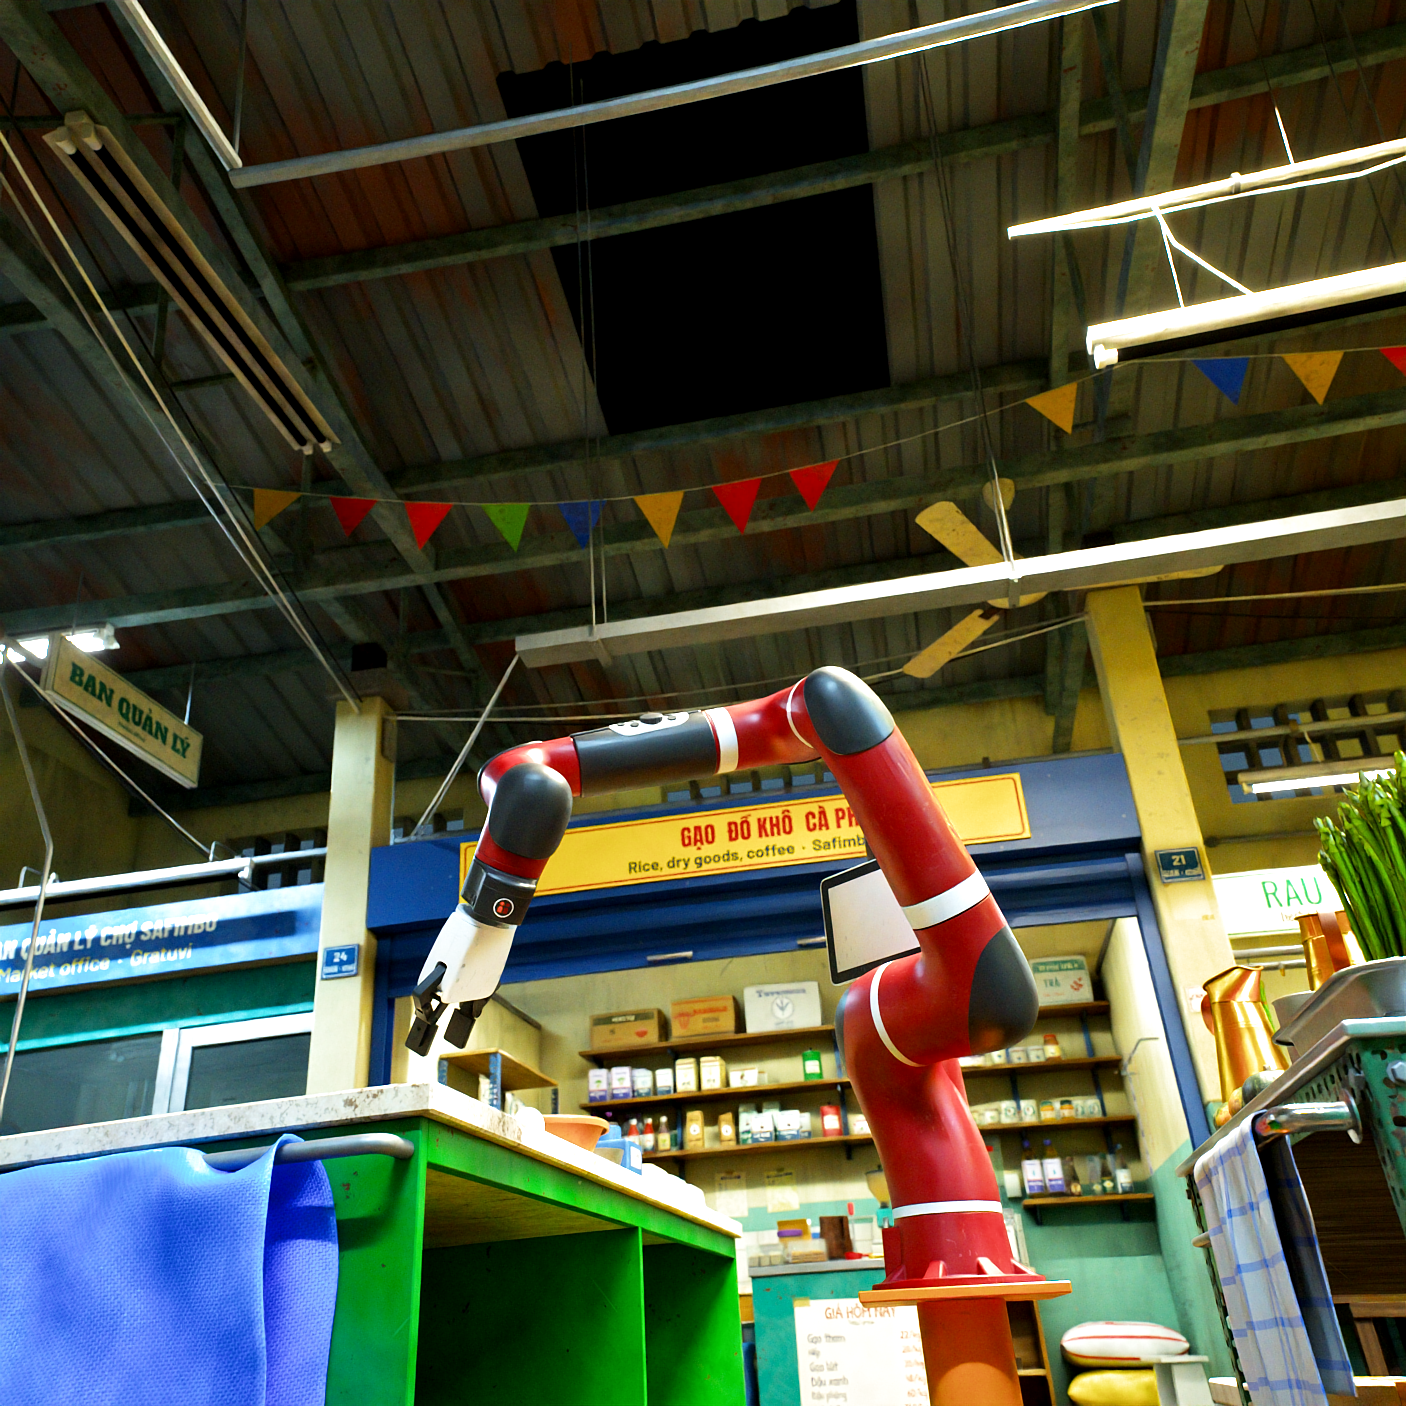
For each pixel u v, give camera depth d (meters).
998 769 5.229
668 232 5.756
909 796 1.601
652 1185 2.173
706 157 5.510
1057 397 4.568
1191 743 5.578
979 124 5.436
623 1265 2.093
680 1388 2.854
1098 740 7.914
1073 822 5.084
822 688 1.630
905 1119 1.707
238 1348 1.155
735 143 5.469
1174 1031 4.816
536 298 6.024
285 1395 1.215
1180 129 3.813
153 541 7.114
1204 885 4.907
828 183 5.464
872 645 7.814
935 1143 1.687
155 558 7.209
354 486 4.734
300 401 4.240
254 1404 1.134
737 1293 2.907
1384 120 5.502
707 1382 2.849
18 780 7.840
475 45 5.181
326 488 6.748
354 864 5.601
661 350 6.207
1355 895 1.353
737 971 7.729
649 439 6.502
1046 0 2.466
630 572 7.354
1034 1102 6.935
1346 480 6.916
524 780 1.534
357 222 5.721
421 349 6.228
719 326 6.123
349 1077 5.213
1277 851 7.457
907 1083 1.709
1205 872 4.926
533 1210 2.166
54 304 4.155
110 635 5.501
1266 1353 1.233
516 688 8.072
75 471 6.774
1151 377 6.387
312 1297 1.244
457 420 6.539
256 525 4.712
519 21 5.117
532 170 5.574
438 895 5.456
